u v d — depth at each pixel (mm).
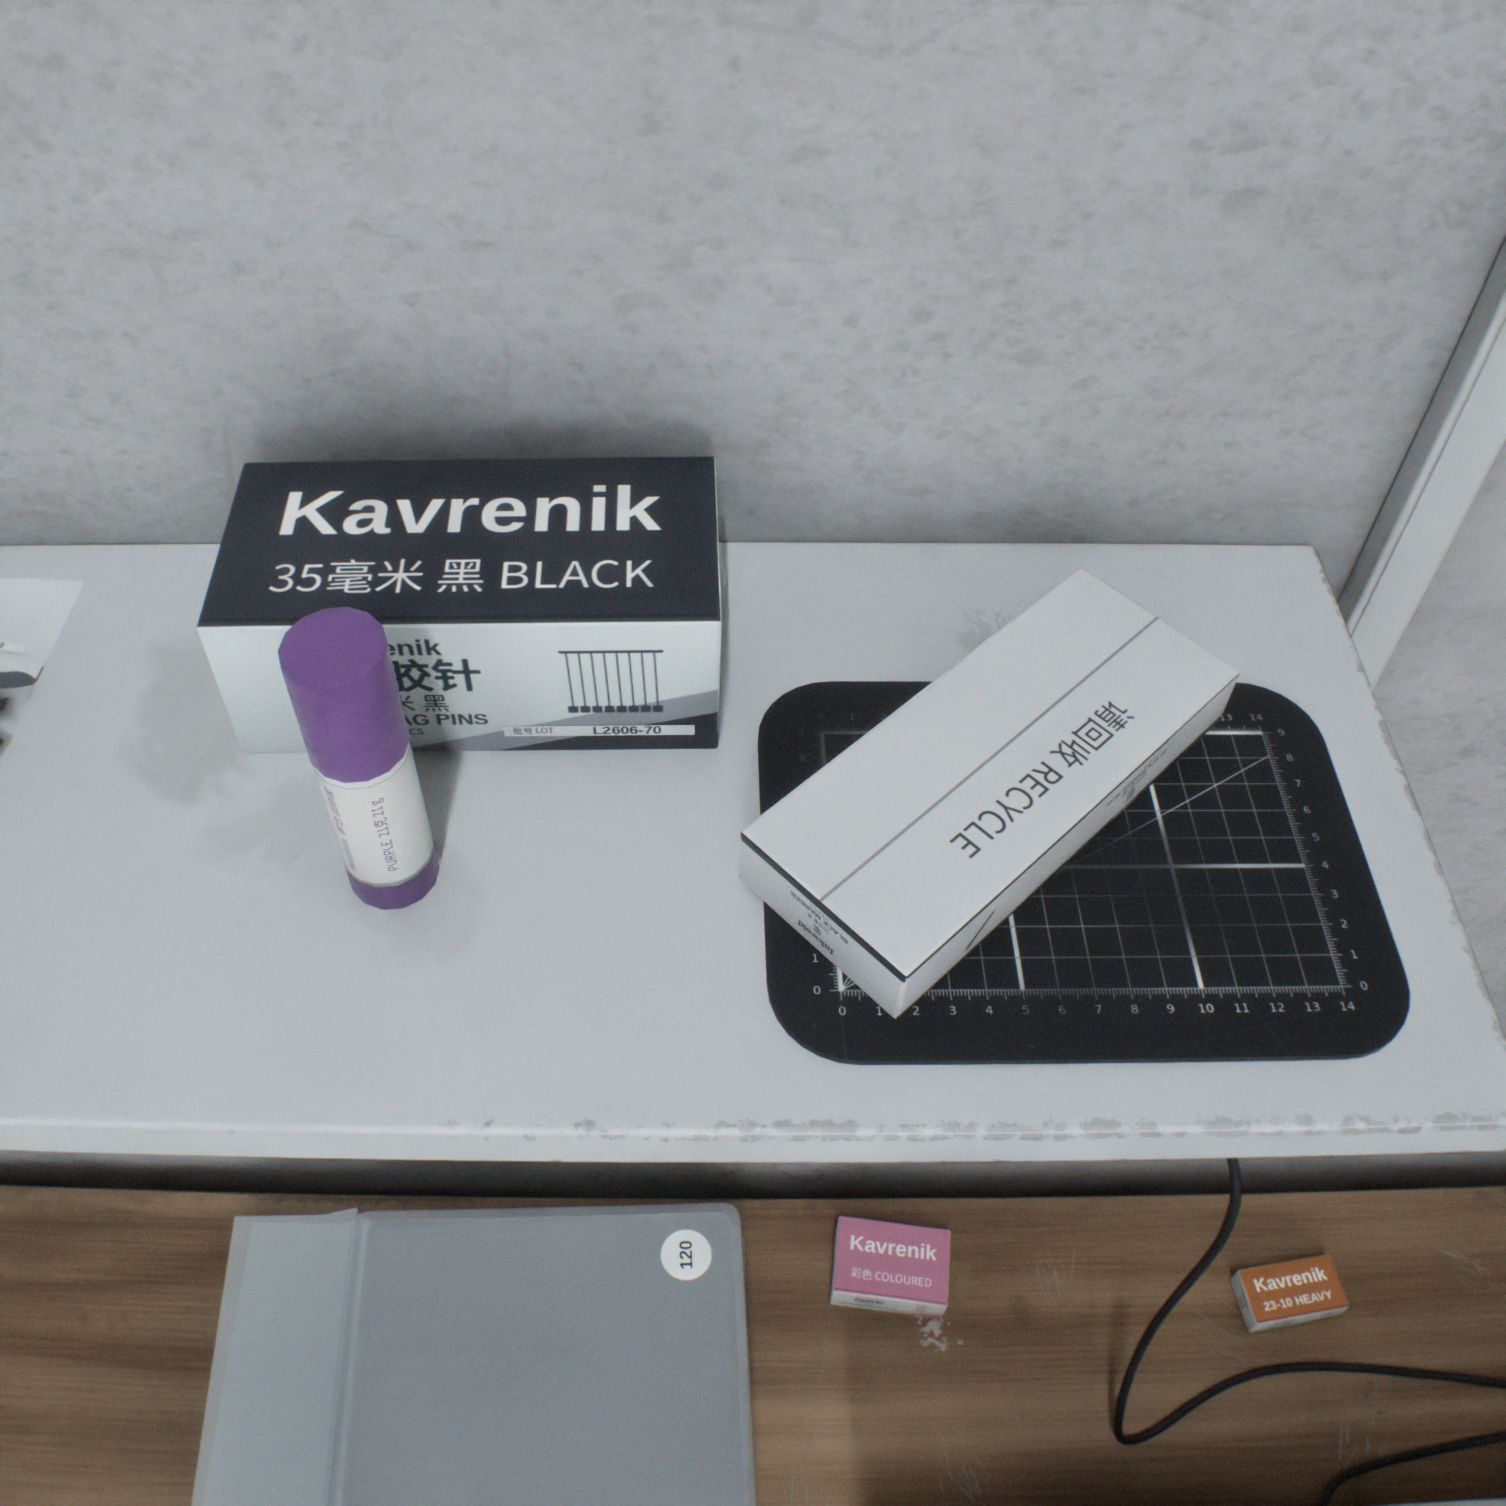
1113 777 405
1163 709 421
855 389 459
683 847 424
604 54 375
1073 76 378
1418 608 532
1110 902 407
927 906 378
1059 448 476
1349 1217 906
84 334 443
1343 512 496
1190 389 457
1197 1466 811
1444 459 458
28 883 417
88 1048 382
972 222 412
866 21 367
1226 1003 385
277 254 422
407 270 426
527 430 472
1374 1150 377
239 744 451
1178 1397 837
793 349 447
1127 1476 809
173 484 491
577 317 439
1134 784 417
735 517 501
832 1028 382
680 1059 380
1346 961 393
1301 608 486
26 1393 841
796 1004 387
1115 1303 874
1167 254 419
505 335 444
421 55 375
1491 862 662
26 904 412
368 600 410
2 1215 913
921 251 420
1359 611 514
